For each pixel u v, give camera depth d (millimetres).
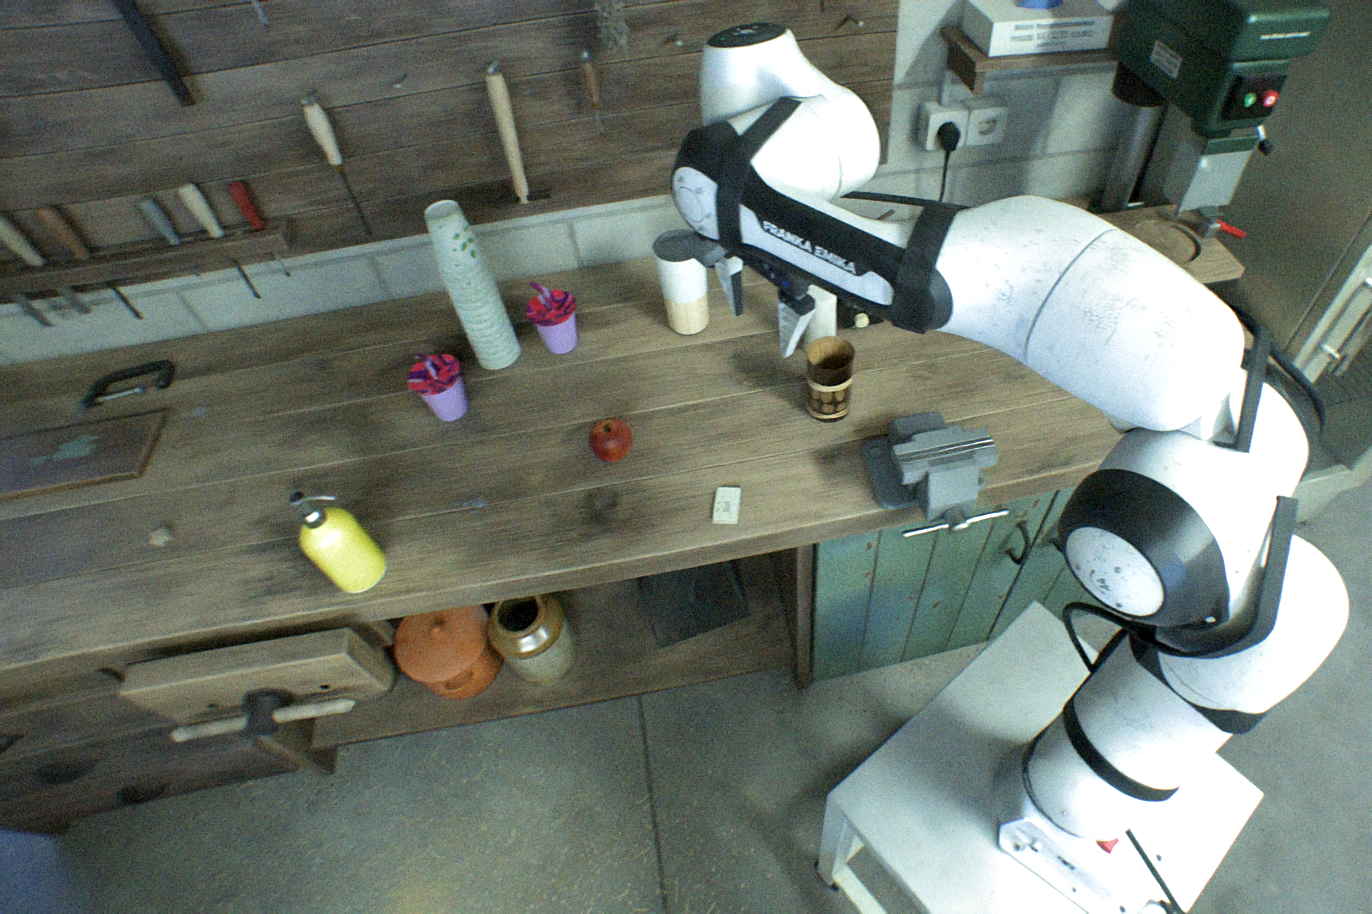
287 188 1263
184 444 1253
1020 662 1042
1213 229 1269
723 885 1498
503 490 1181
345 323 1465
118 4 964
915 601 1501
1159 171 1607
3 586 1064
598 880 1505
